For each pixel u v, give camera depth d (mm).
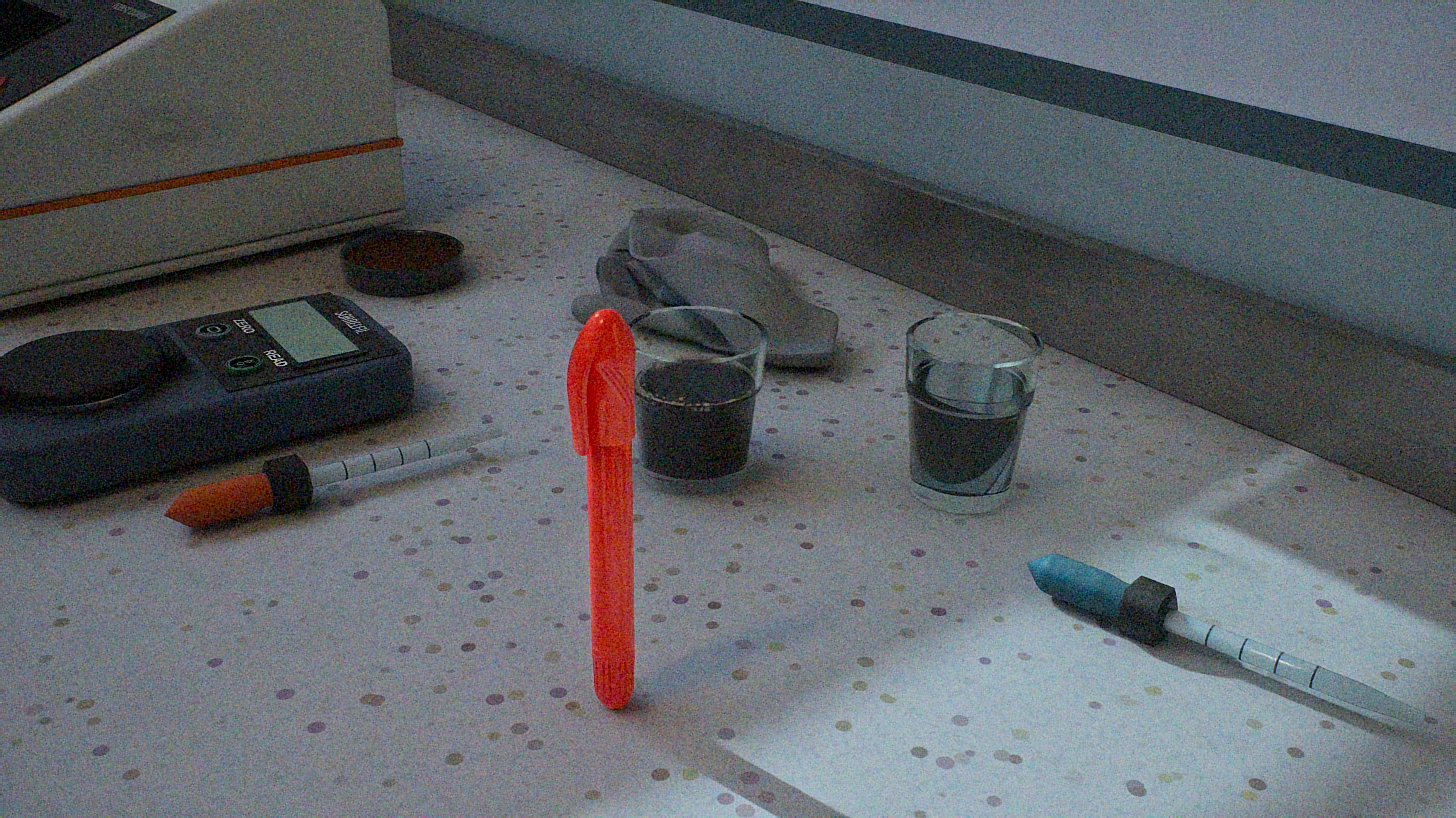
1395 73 576
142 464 578
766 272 720
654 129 962
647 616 508
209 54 758
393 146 852
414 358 706
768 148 874
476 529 559
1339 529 575
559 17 1046
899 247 806
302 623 499
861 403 671
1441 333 589
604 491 418
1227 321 650
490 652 486
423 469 603
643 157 981
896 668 483
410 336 731
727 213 925
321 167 826
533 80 1068
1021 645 497
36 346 607
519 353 714
